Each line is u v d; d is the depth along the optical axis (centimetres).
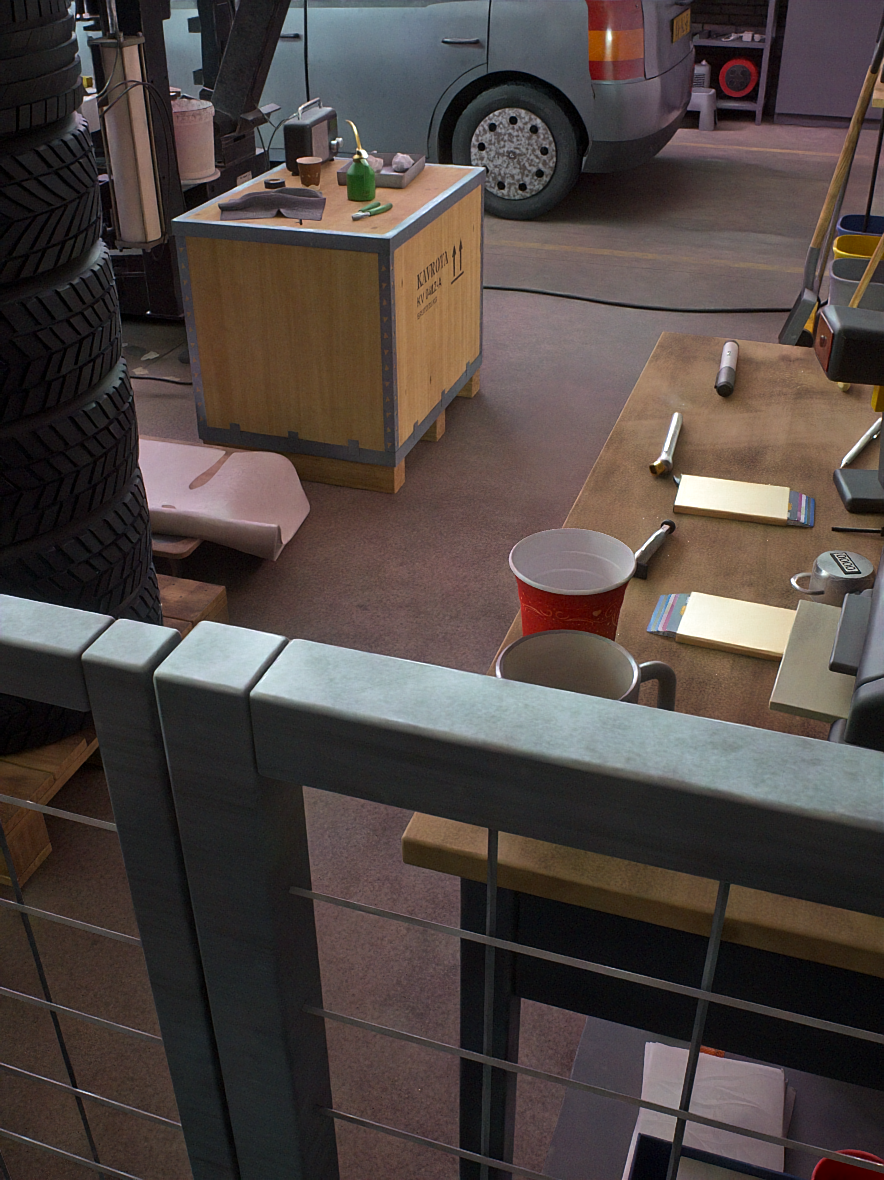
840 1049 70.1
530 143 541.5
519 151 544.6
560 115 532.1
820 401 122.3
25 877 203.0
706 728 40.7
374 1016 179.6
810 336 409.0
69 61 175.0
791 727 77.0
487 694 42.4
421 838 68.6
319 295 301.0
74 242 181.1
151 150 367.4
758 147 705.7
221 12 420.8
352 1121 57.9
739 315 448.3
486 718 41.2
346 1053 174.0
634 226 555.4
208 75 429.0
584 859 67.1
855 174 646.4
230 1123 60.6
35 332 177.0
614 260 509.1
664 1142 103.8
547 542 77.3
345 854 208.9
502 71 553.0
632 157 542.2
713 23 776.2
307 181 326.2
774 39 764.7
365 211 305.6
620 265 502.9
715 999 45.2
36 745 209.2
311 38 548.6
